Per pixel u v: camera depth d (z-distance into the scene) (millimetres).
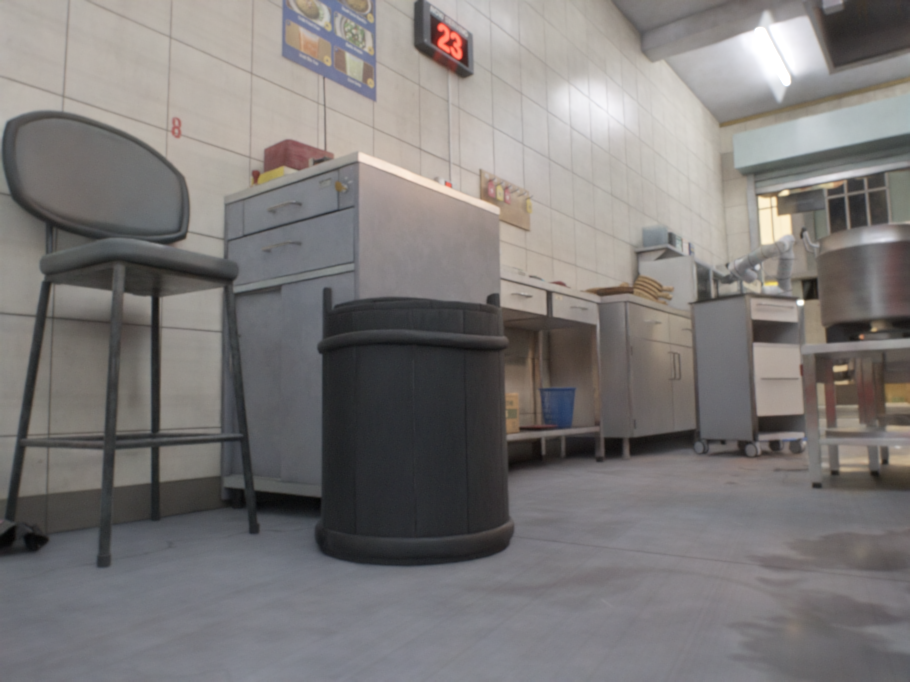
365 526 1338
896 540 1430
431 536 1320
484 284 2247
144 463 1903
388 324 1363
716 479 2603
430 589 1143
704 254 6492
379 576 1235
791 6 4843
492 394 1436
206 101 2151
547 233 3942
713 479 2606
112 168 1827
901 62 5986
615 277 4699
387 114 2865
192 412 2036
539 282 3000
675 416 4039
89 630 946
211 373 2098
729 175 7243
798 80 6335
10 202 1669
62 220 1668
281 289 2010
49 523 1689
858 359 2656
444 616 995
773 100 6767
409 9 3040
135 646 882
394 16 2950
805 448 4034
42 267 1576
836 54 3438
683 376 4211
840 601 1017
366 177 1823
